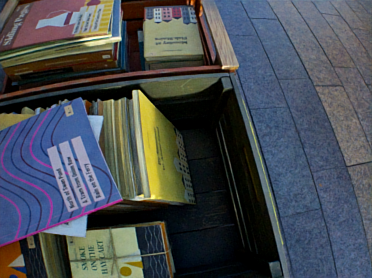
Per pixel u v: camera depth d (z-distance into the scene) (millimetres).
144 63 586
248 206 491
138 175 386
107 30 444
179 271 539
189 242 595
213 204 637
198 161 672
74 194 314
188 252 585
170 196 444
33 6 452
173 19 556
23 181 306
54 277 326
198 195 640
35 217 293
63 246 387
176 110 579
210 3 543
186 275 484
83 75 555
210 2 545
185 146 674
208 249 595
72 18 447
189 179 619
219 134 640
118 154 389
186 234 601
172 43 525
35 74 500
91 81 435
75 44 446
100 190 322
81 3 469
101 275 339
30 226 287
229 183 632
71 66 510
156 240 373
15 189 300
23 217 289
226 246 604
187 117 636
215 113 569
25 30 422
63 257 373
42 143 331
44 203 302
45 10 450
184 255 581
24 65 451
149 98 501
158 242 373
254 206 454
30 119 340
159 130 485
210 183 655
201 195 641
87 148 339
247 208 513
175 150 564
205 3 541
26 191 303
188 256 582
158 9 565
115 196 323
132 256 356
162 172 438
